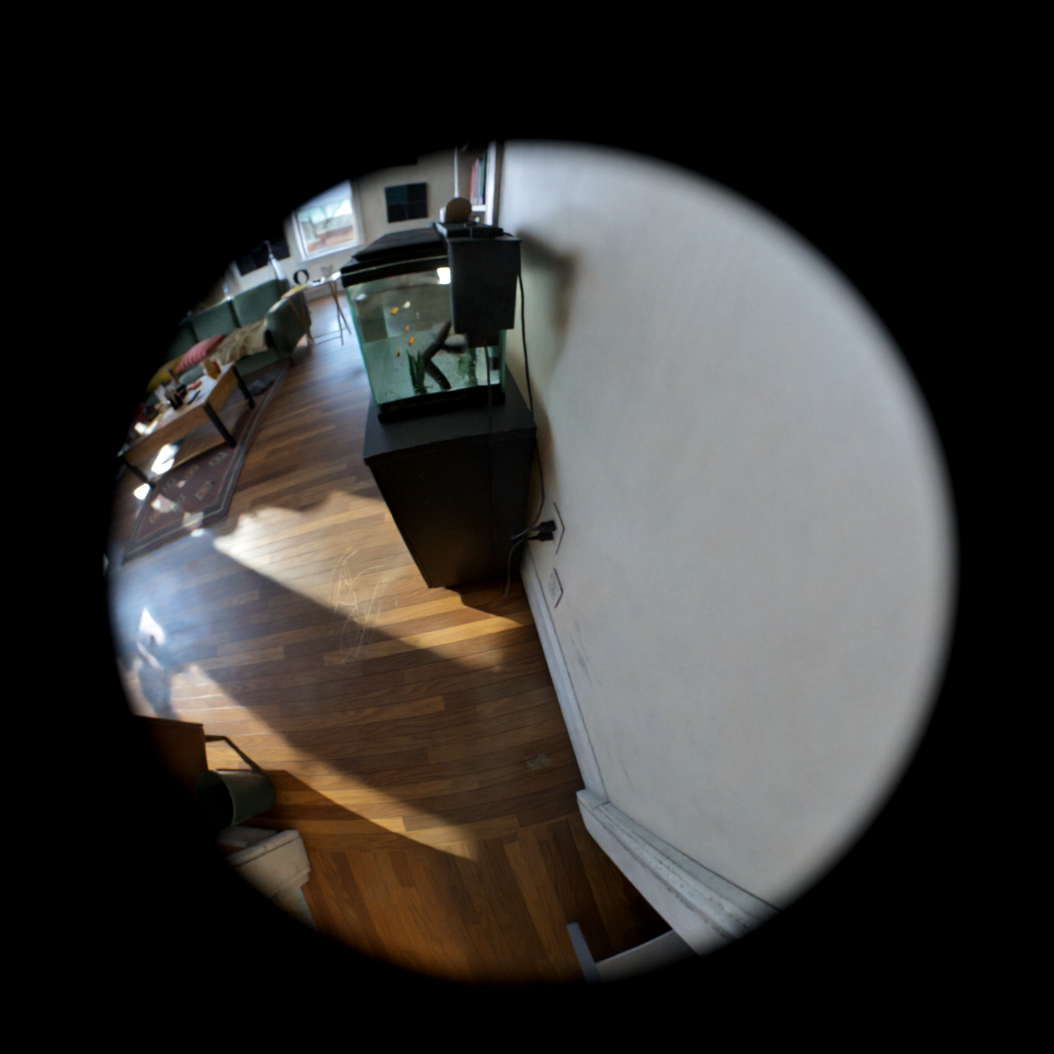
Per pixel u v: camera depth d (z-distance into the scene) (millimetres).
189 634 892
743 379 167
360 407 1609
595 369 363
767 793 191
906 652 87
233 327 1506
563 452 554
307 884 554
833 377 102
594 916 628
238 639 939
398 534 1233
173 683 771
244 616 987
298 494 1286
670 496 296
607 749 648
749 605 218
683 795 340
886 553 99
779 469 164
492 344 431
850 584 126
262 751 766
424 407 557
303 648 977
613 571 466
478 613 1118
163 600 925
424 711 944
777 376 140
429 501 683
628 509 384
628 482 368
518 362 683
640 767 478
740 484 204
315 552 1159
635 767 501
